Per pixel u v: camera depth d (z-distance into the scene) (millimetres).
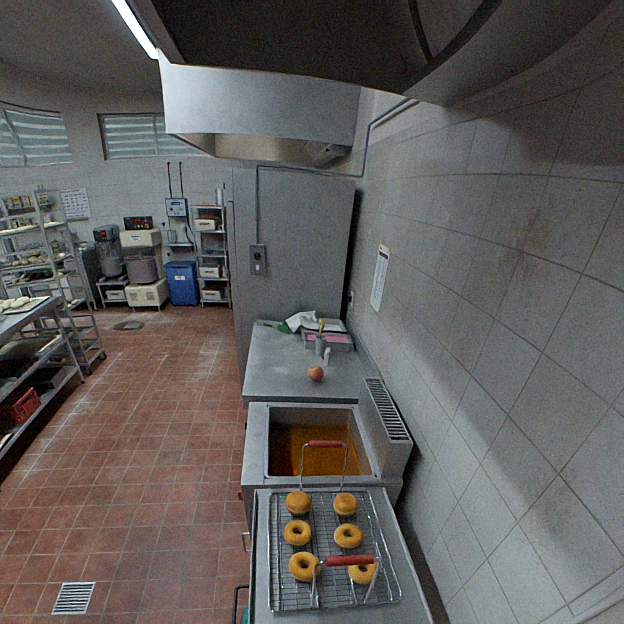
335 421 1515
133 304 4412
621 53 316
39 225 2152
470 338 803
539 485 604
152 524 1951
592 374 471
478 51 433
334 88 1551
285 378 1599
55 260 2381
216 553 1875
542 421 588
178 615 1594
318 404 1460
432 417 1043
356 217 1870
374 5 568
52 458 2225
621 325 410
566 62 380
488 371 741
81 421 2565
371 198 1542
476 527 823
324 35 597
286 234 1795
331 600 798
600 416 465
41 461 2189
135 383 3074
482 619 801
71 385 2944
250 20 562
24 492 1973
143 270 4129
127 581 1674
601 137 357
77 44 2118
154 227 4264
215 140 2895
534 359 594
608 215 388
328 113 1670
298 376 1631
